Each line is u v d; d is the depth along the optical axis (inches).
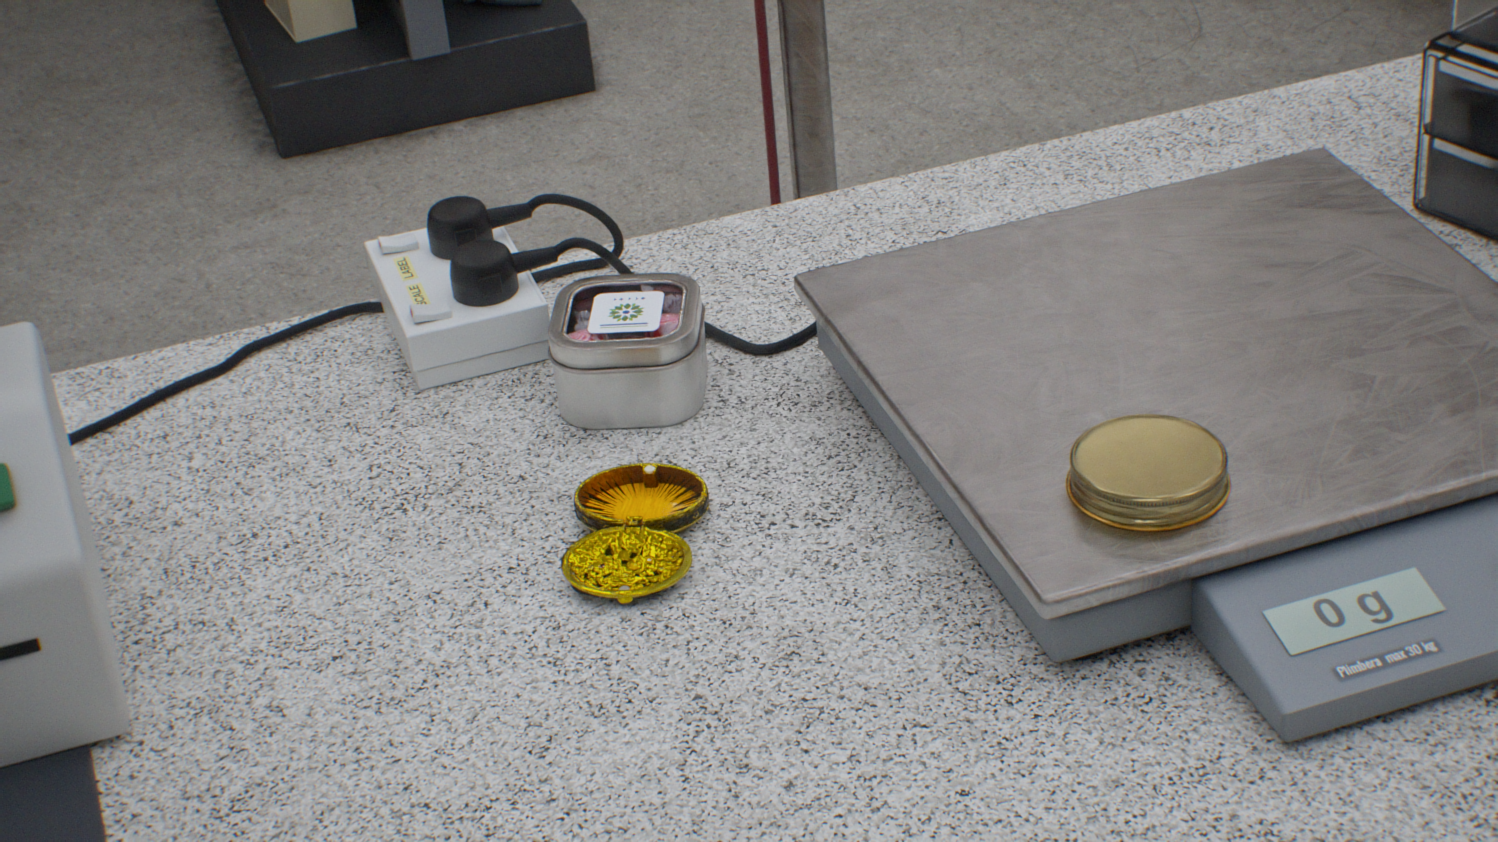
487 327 52.20
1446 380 45.74
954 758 41.15
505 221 54.80
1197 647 43.12
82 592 41.43
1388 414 44.94
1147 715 41.69
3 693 41.89
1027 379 46.94
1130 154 59.19
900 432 47.55
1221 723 41.36
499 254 52.42
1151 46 149.85
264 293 132.36
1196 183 53.08
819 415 50.47
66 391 53.72
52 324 131.33
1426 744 40.51
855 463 48.87
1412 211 55.71
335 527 48.43
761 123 145.14
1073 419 45.64
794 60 101.84
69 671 42.11
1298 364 46.62
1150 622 42.51
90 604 41.63
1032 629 42.84
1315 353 46.90
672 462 49.43
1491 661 41.01
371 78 145.47
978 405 46.30
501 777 41.67
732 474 48.89
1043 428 45.46
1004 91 146.17
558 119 147.83
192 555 48.00
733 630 44.60
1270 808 39.51
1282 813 39.39
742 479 48.71
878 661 43.50
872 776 40.93
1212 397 45.89
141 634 45.94
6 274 136.60
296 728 43.22
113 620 46.39
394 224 137.96
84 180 145.94
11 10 169.62
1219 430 44.94
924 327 48.88
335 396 52.64
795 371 52.00
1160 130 60.14
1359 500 42.75
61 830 41.06
